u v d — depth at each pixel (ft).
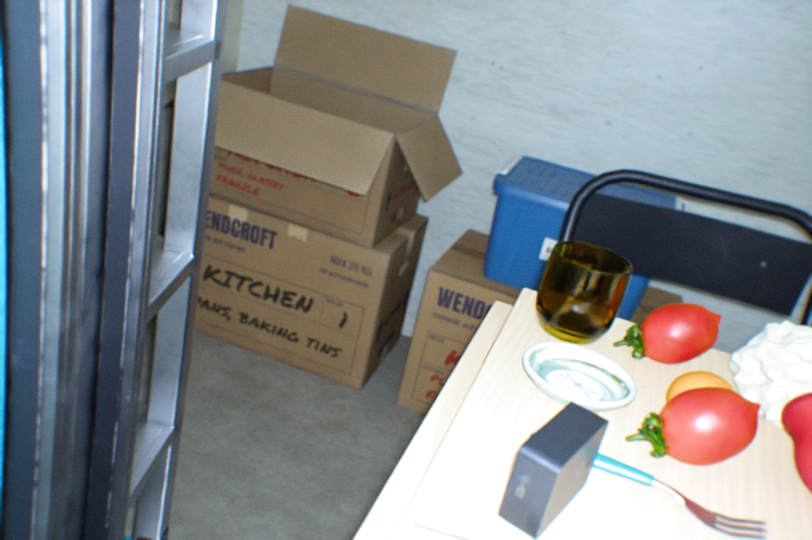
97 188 2.057
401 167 5.891
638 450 2.033
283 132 5.631
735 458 2.099
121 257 2.175
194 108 2.889
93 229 2.091
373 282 5.995
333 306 6.190
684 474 1.981
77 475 2.401
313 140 5.573
